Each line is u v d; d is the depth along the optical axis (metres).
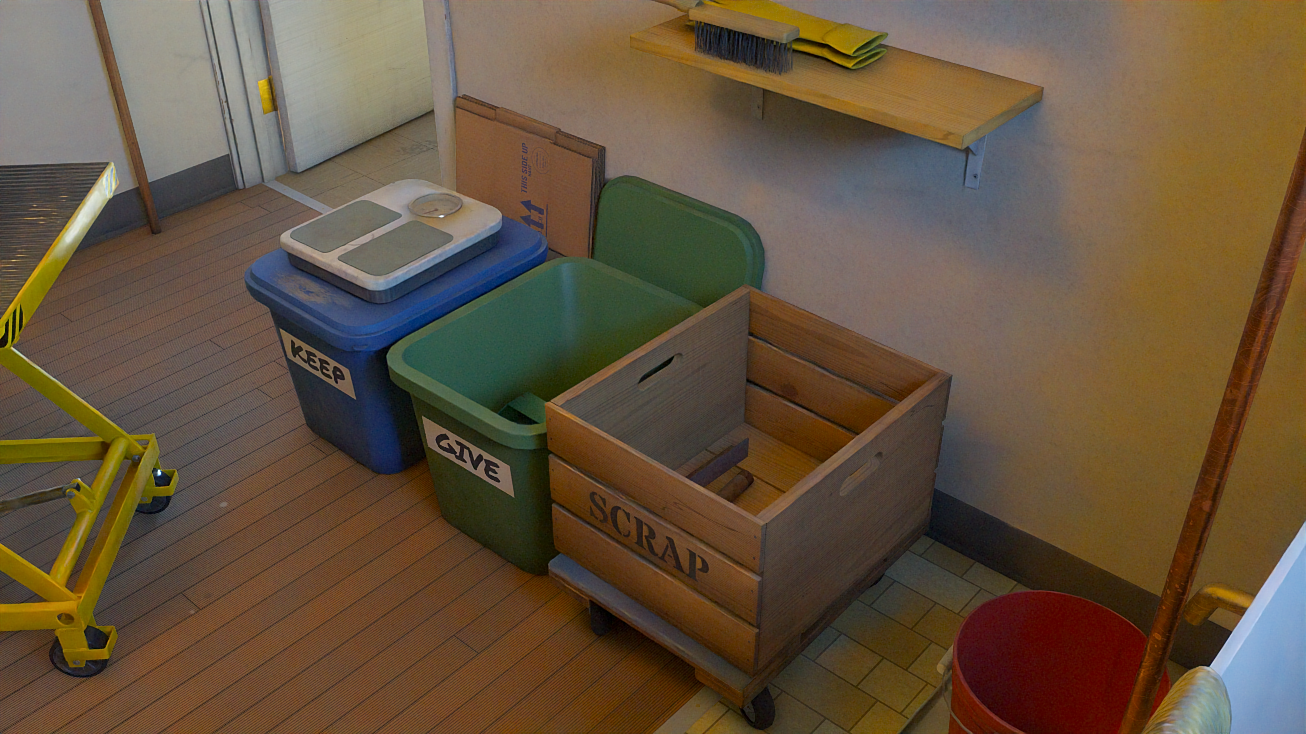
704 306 2.142
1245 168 1.488
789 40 1.620
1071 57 1.575
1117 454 1.782
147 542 2.085
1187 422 1.685
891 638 1.905
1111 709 1.627
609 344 2.238
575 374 2.312
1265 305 0.912
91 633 1.810
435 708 1.792
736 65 1.678
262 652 1.881
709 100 2.014
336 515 2.143
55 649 1.799
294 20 3.090
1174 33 1.476
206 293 2.765
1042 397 1.827
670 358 1.966
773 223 2.036
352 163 3.330
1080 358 1.755
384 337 2.016
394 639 1.903
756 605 1.578
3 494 2.188
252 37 3.055
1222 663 0.728
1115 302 1.681
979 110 1.549
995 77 1.643
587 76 2.180
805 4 1.810
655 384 1.870
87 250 2.931
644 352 1.821
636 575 1.740
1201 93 1.485
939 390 1.760
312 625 1.927
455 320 2.047
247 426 2.355
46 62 2.714
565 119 2.267
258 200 3.148
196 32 2.958
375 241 2.130
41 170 1.815
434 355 2.034
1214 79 1.468
